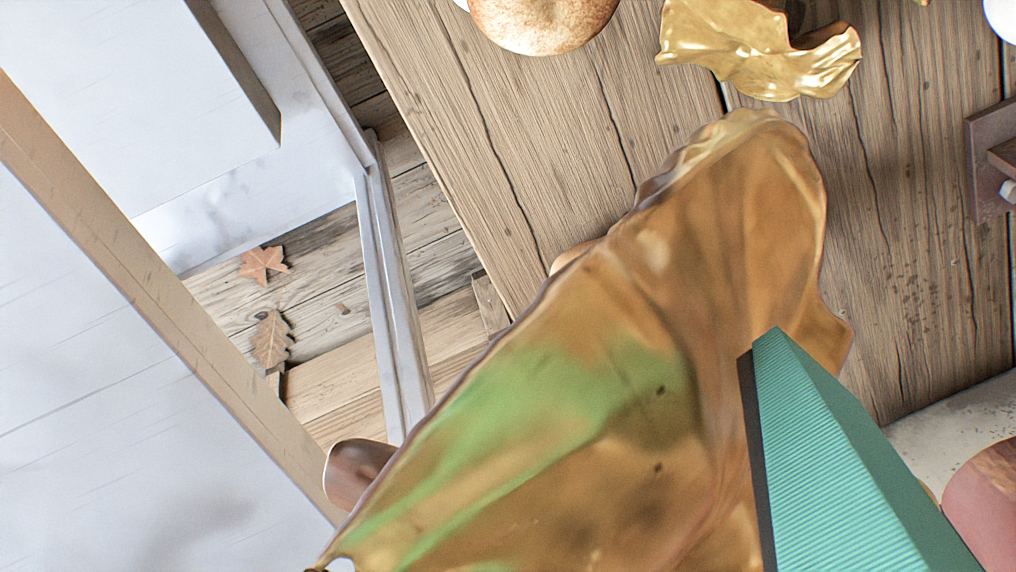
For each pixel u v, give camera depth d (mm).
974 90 437
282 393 1441
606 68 389
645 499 62
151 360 377
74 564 436
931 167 459
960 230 489
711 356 70
